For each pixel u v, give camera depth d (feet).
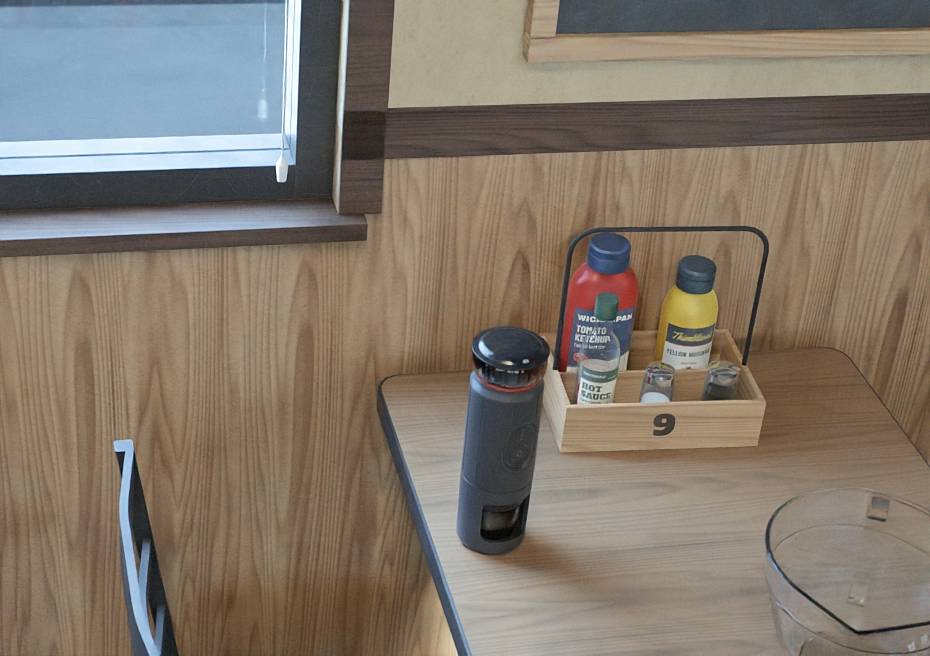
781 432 6.876
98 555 7.305
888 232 7.364
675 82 6.739
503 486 5.921
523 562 6.089
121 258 6.589
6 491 7.028
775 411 6.994
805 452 6.776
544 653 5.715
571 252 6.468
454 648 8.063
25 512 7.104
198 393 6.991
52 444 6.960
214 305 6.792
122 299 6.683
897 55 6.908
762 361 7.295
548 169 6.815
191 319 6.801
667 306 6.798
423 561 7.738
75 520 7.183
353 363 7.088
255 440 7.178
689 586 6.055
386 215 6.756
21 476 7.006
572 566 6.093
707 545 6.251
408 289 6.960
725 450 6.744
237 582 7.556
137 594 5.401
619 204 6.977
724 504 6.459
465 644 5.726
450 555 6.089
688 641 5.821
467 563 6.060
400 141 6.573
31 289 6.570
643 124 6.779
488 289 7.049
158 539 7.333
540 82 6.604
